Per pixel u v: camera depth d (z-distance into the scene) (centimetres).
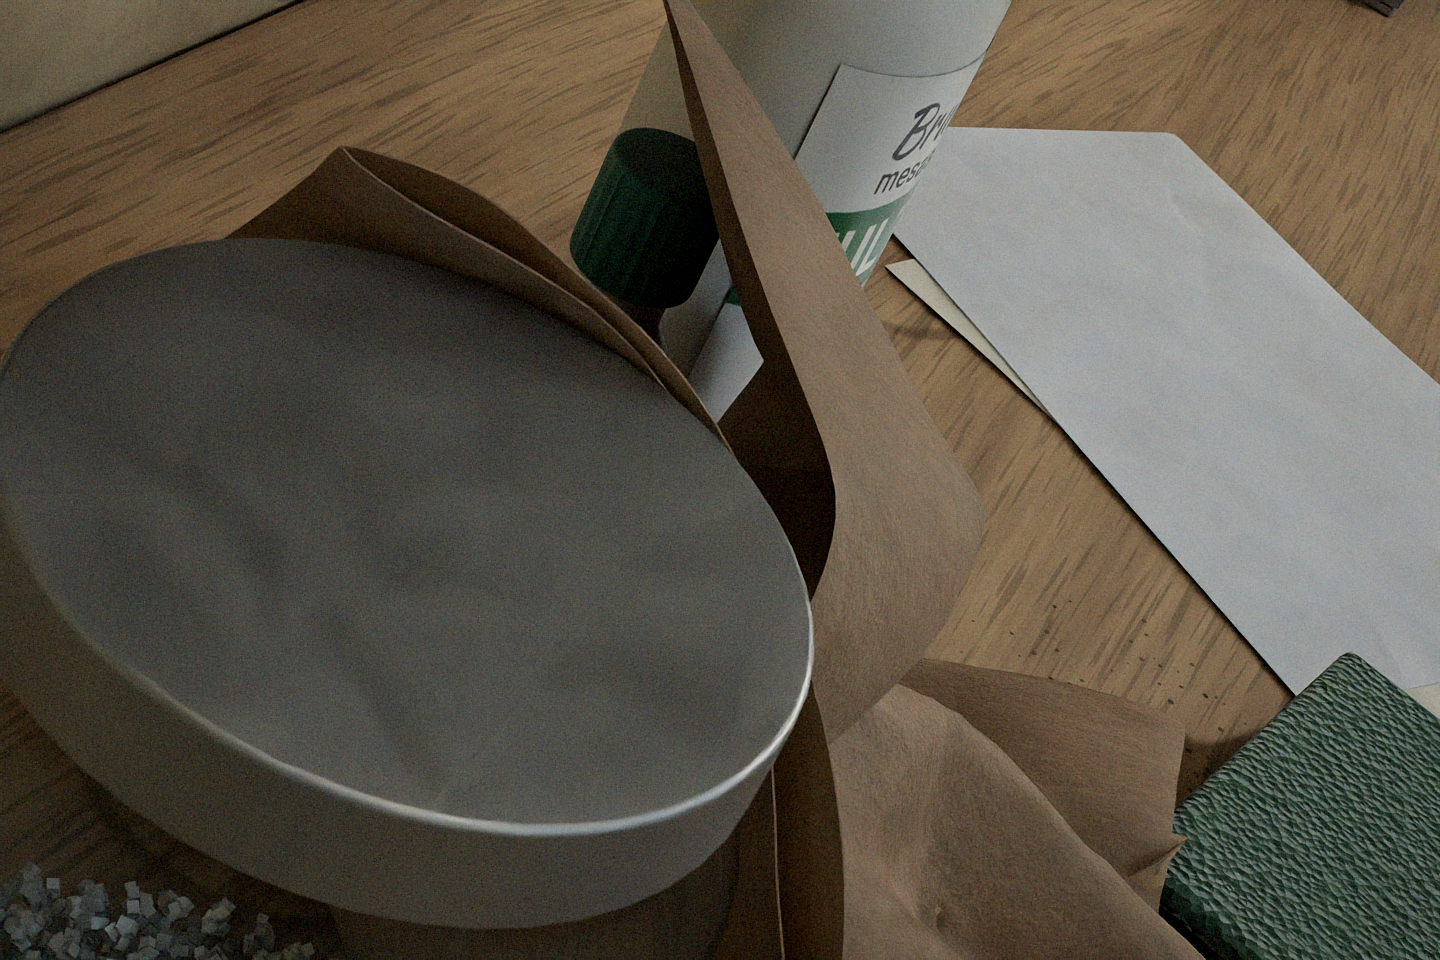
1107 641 54.7
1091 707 48.5
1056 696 48.7
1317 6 90.0
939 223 65.8
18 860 38.5
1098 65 78.2
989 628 53.3
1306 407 66.1
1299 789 49.3
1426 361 71.6
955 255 64.8
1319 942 45.9
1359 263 74.8
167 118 55.5
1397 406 68.3
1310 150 79.8
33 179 51.8
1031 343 62.9
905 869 40.0
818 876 29.8
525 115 61.8
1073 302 65.5
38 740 40.5
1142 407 62.8
